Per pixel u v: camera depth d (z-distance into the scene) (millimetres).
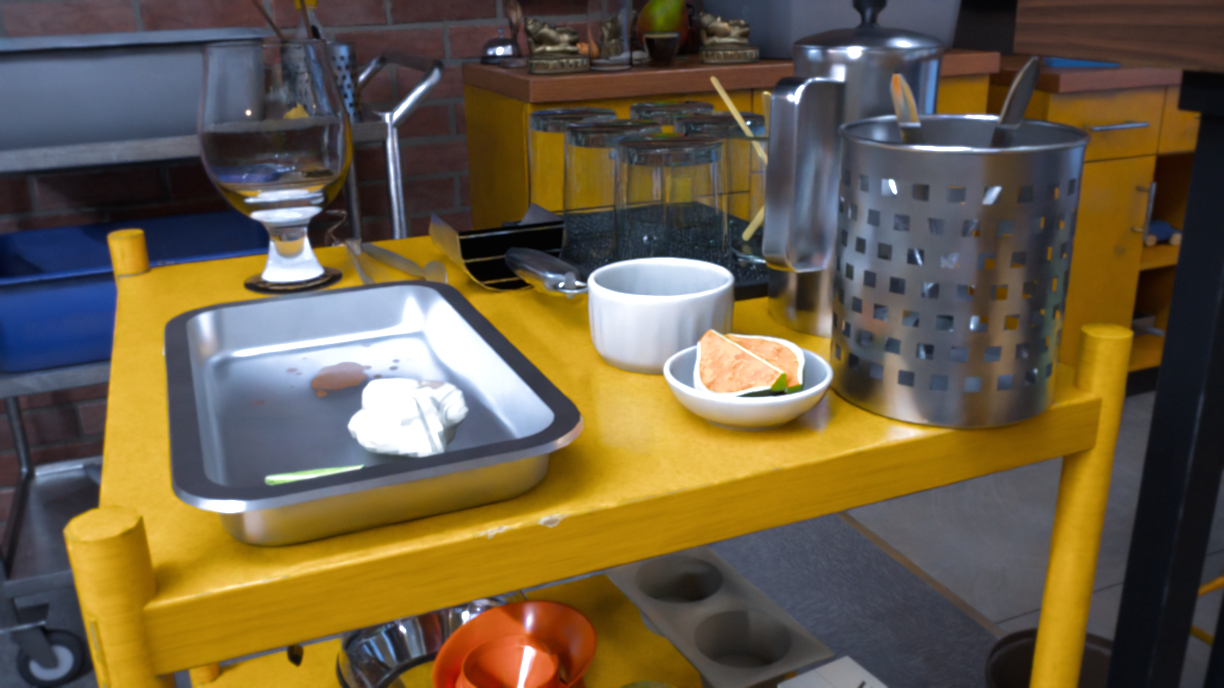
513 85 1816
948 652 1714
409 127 2108
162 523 412
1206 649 1701
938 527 2100
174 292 722
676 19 2072
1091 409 516
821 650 845
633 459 459
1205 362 921
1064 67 2312
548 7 2145
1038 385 484
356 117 1648
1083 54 885
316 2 1757
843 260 500
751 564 1985
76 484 1912
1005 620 1794
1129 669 1054
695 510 438
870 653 1717
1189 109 866
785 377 464
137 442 486
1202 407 934
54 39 1703
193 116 1537
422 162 2140
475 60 2120
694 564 986
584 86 1774
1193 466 955
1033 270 459
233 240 1909
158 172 1950
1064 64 2315
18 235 1768
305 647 932
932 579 1918
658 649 920
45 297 1525
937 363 472
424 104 2107
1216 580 1482
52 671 1654
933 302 464
